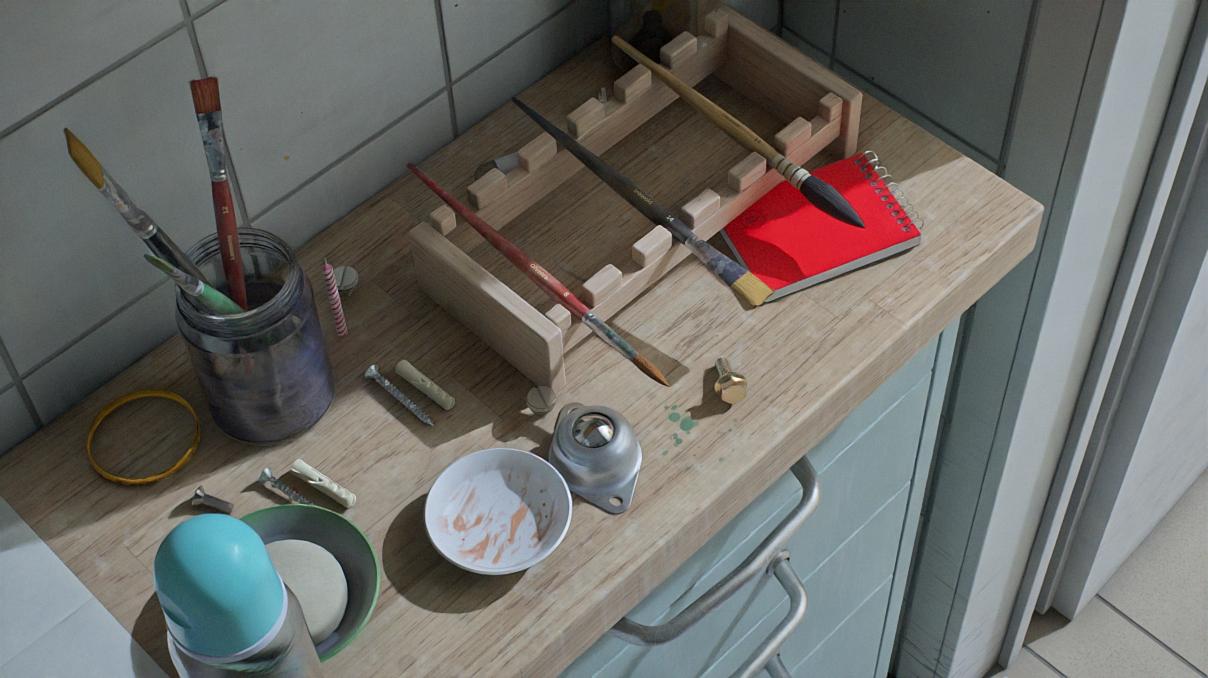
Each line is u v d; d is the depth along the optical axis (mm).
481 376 971
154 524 919
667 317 992
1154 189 1235
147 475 938
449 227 971
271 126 958
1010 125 1175
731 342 980
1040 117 1129
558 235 1031
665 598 1065
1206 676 1790
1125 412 1552
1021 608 1704
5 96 815
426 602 887
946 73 1190
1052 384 1363
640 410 954
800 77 1041
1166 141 1200
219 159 871
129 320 964
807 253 1004
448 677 861
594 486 919
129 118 879
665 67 1048
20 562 906
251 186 974
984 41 1144
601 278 946
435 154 1074
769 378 965
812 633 1327
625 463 916
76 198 884
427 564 900
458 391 965
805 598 1152
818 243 1008
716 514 934
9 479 939
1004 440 1375
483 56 1059
